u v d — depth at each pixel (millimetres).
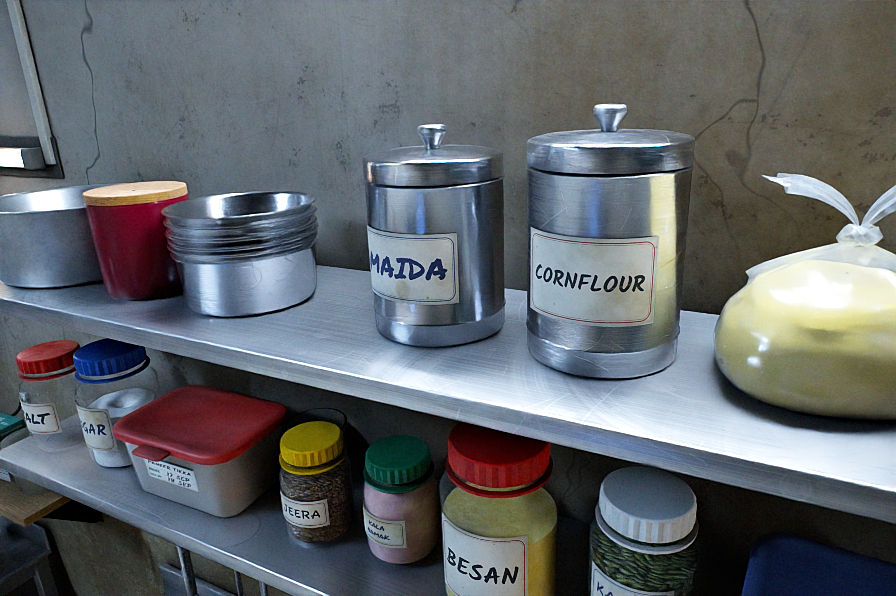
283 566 714
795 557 562
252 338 602
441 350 559
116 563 1393
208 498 839
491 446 591
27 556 1481
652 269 465
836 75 520
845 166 536
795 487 377
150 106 909
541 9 614
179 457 765
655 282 469
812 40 520
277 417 831
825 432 411
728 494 674
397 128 729
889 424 417
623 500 555
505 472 562
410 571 700
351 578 693
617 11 583
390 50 703
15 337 1299
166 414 854
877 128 518
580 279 471
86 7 909
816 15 514
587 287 471
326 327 622
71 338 1198
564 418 440
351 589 678
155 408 871
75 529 1437
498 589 590
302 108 784
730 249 599
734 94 559
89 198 689
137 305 708
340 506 735
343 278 779
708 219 600
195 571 1243
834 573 543
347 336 598
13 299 746
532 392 478
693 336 569
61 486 885
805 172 551
